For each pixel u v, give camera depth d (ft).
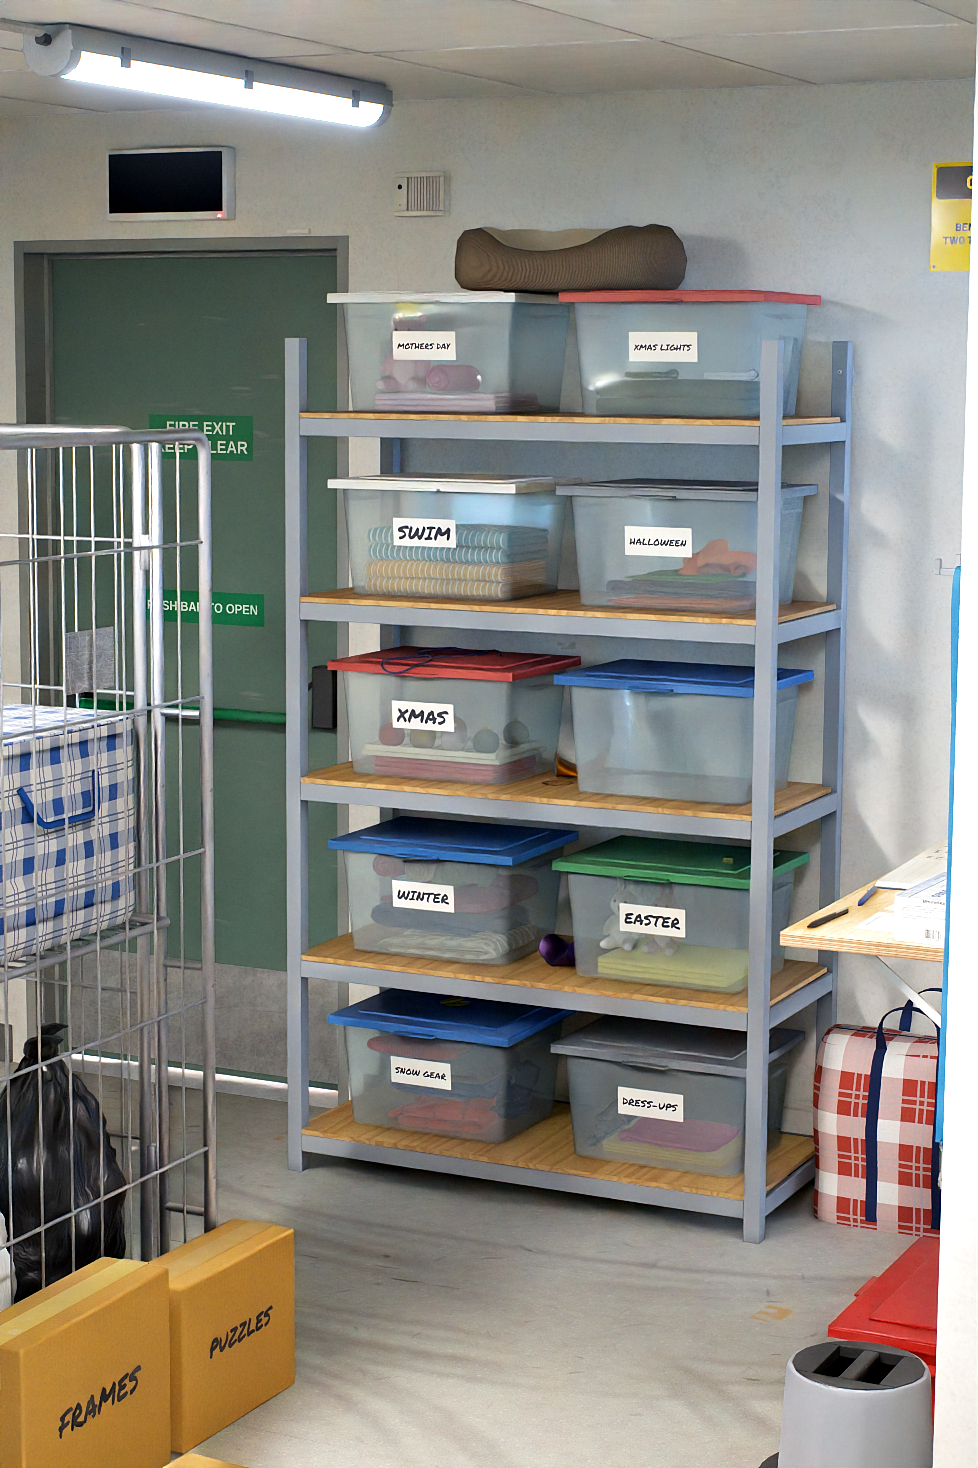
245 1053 22.402
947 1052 11.649
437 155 20.263
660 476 19.784
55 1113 15.395
